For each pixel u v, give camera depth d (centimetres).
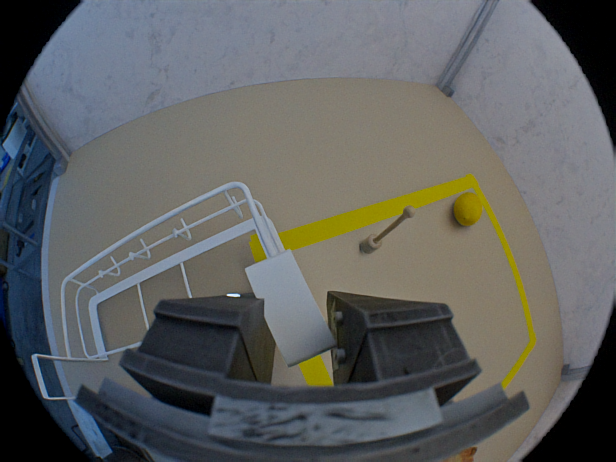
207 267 25.4
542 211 36.3
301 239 28.5
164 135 32.3
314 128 36.7
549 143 28.6
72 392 12.6
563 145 24.4
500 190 40.4
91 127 27.7
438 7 27.3
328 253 28.3
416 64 45.9
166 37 22.3
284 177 31.8
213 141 32.8
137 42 19.9
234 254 26.6
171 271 24.4
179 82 31.9
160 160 30.2
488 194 38.6
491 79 37.7
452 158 40.5
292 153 33.8
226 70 34.4
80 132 26.5
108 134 31.1
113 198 26.5
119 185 27.5
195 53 28.1
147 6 15.0
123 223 25.4
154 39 21.4
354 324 6.1
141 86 28.0
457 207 31.2
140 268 23.7
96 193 26.2
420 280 28.6
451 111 49.8
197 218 27.6
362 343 5.1
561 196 29.1
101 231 24.3
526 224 38.4
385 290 27.4
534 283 32.0
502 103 38.2
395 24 33.0
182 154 31.2
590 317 17.5
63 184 25.4
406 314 5.1
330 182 32.6
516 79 30.0
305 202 30.7
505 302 29.1
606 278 13.6
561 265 31.1
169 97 33.7
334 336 9.7
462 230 33.3
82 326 18.3
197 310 5.1
